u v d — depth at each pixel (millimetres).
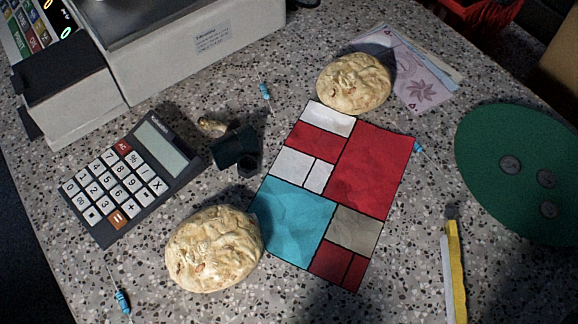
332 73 555
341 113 552
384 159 531
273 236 481
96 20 505
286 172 523
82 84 481
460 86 592
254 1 559
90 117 524
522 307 438
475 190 497
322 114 562
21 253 1395
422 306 440
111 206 482
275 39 641
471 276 456
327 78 554
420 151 539
